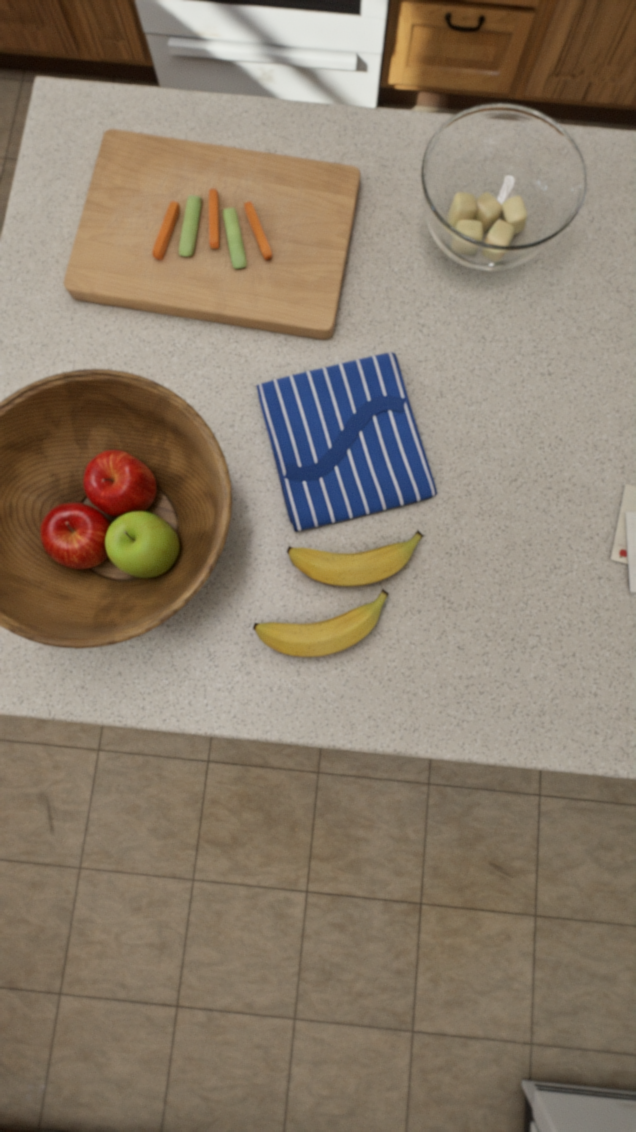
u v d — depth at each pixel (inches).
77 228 26.53
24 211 26.66
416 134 27.51
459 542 24.20
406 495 23.99
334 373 24.72
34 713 22.92
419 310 25.97
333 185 26.02
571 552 24.17
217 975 54.04
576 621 23.69
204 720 22.92
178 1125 51.98
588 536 24.29
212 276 25.22
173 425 22.09
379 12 56.37
